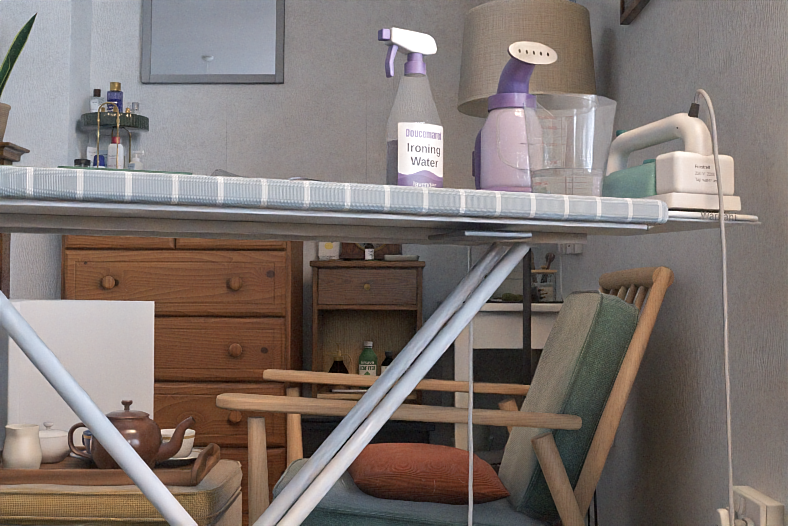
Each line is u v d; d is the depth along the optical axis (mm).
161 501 1152
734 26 1576
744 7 1529
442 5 3776
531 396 2120
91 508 1818
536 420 1722
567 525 1723
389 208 1086
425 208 1102
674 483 1916
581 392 1820
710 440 1693
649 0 2114
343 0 3780
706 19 1724
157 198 986
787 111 1357
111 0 3787
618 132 1502
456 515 1824
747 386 1513
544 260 3706
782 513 1358
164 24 3766
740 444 1541
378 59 3772
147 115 3772
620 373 1789
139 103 3638
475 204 1126
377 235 1214
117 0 3787
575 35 2441
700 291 1758
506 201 1142
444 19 3775
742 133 1540
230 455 3271
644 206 1220
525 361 2536
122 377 2396
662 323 2016
